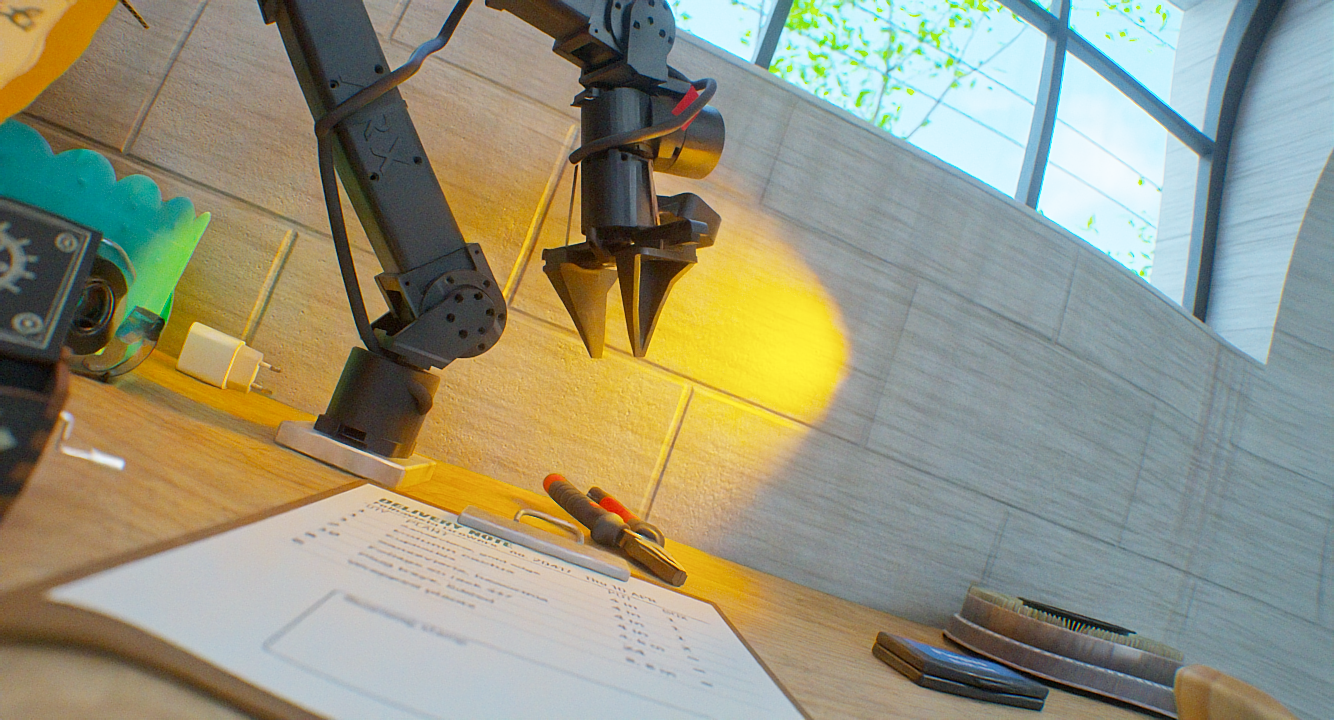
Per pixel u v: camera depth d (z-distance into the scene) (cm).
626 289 52.1
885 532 77.8
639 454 72.2
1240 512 92.1
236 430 42.4
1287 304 96.9
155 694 11.9
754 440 75.0
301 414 61.9
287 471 37.4
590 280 58.8
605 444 71.5
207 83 64.6
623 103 54.3
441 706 16.5
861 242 79.3
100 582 14.1
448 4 70.6
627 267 51.3
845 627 55.6
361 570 24.6
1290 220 99.8
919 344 80.1
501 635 23.5
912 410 79.4
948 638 71.1
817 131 78.9
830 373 77.5
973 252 82.5
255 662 14.4
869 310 79.0
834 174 79.0
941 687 41.2
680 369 73.7
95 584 14.0
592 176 54.6
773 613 50.3
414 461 48.3
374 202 44.9
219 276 64.2
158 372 49.7
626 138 53.3
